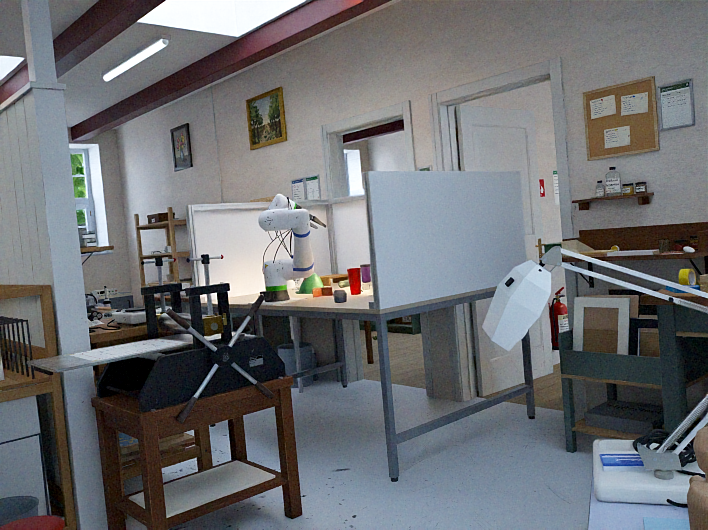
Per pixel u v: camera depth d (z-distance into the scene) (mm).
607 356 3323
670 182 3507
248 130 6397
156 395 2605
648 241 3609
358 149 11633
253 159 6428
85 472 2973
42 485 3008
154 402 2599
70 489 2969
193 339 2738
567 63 3881
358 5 4334
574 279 3958
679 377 2719
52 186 2909
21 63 5525
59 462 2955
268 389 2874
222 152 6842
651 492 1158
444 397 4858
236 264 4868
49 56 2926
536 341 5218
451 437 3960
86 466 2976
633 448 1394
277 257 5117
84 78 6160
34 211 3027
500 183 3977
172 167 7698
